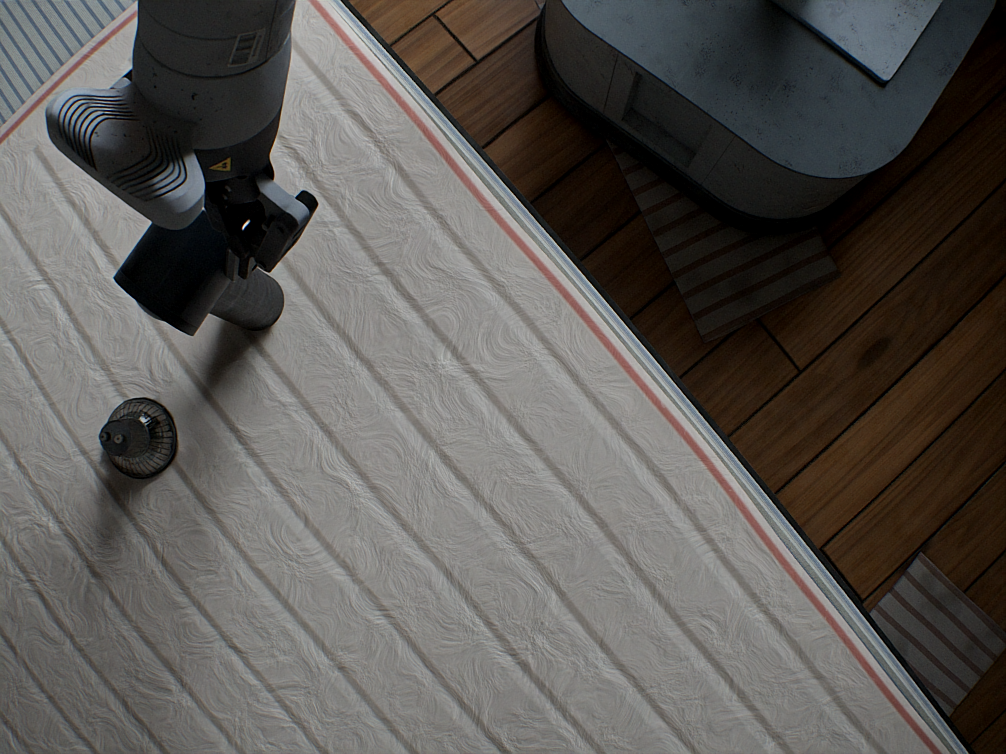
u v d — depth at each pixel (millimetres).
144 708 775
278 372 791
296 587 782
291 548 783
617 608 780
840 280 1354
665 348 1349
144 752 773
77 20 815
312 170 800
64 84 805
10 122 804
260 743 774
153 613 780
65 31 814
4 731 773
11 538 784
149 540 784
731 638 777
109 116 426
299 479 786
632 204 1360
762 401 1344
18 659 777
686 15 1068
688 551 781
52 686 776
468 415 789
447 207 797
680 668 777
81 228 799
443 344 792
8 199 800
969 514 1334
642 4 1068
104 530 784
